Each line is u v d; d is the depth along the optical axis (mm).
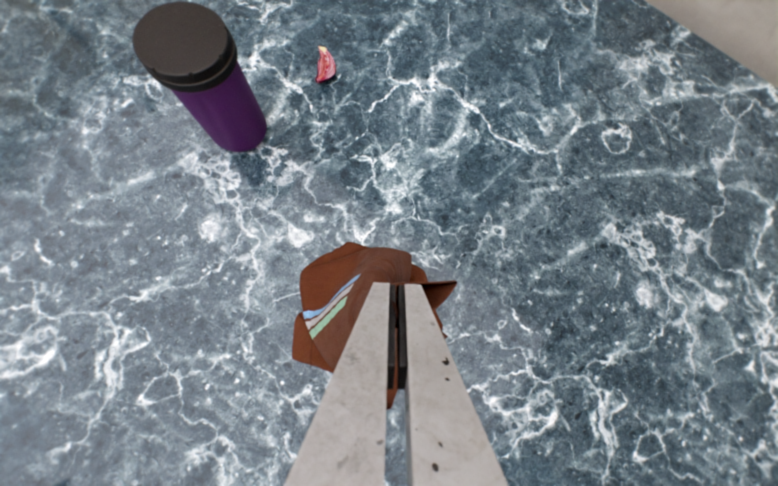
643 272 410
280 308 354
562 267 399
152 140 381
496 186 415
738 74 502
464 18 470
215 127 327
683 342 394
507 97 447
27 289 332
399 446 336
